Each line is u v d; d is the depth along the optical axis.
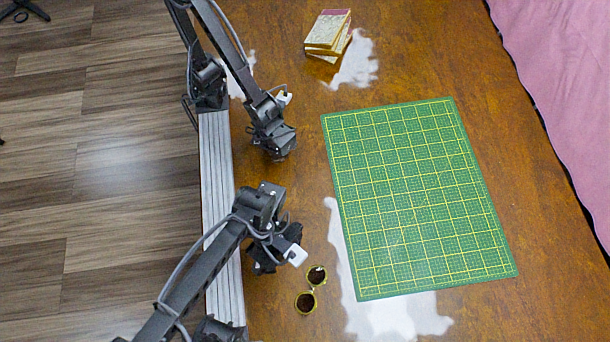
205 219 1.114
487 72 1.340
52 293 1.781
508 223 1.112
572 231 1.096
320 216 1.139
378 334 0.999
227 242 0.657
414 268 1.065
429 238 1.098
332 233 1.116
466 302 1.025
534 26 1.224
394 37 1.419
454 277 1.051
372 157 1.212
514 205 1.134
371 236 1.106
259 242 0.842
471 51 1.381
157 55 2.365
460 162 1.195
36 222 1.931
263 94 0.970
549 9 1.146
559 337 0.981
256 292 1.053
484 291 1.036
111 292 1.776
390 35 1.424
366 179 1.181
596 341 0.974
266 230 0.826
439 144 1.224
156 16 2.506
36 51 2.414
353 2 1.500
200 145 1.217
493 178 1.172
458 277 1.051
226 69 1.380
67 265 1.835
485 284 1.043
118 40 2.429
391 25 1.444
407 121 1.263
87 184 2.012
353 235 1.109
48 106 2.231
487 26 1.429
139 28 2.466
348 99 1.310
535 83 1.258
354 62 1.375
